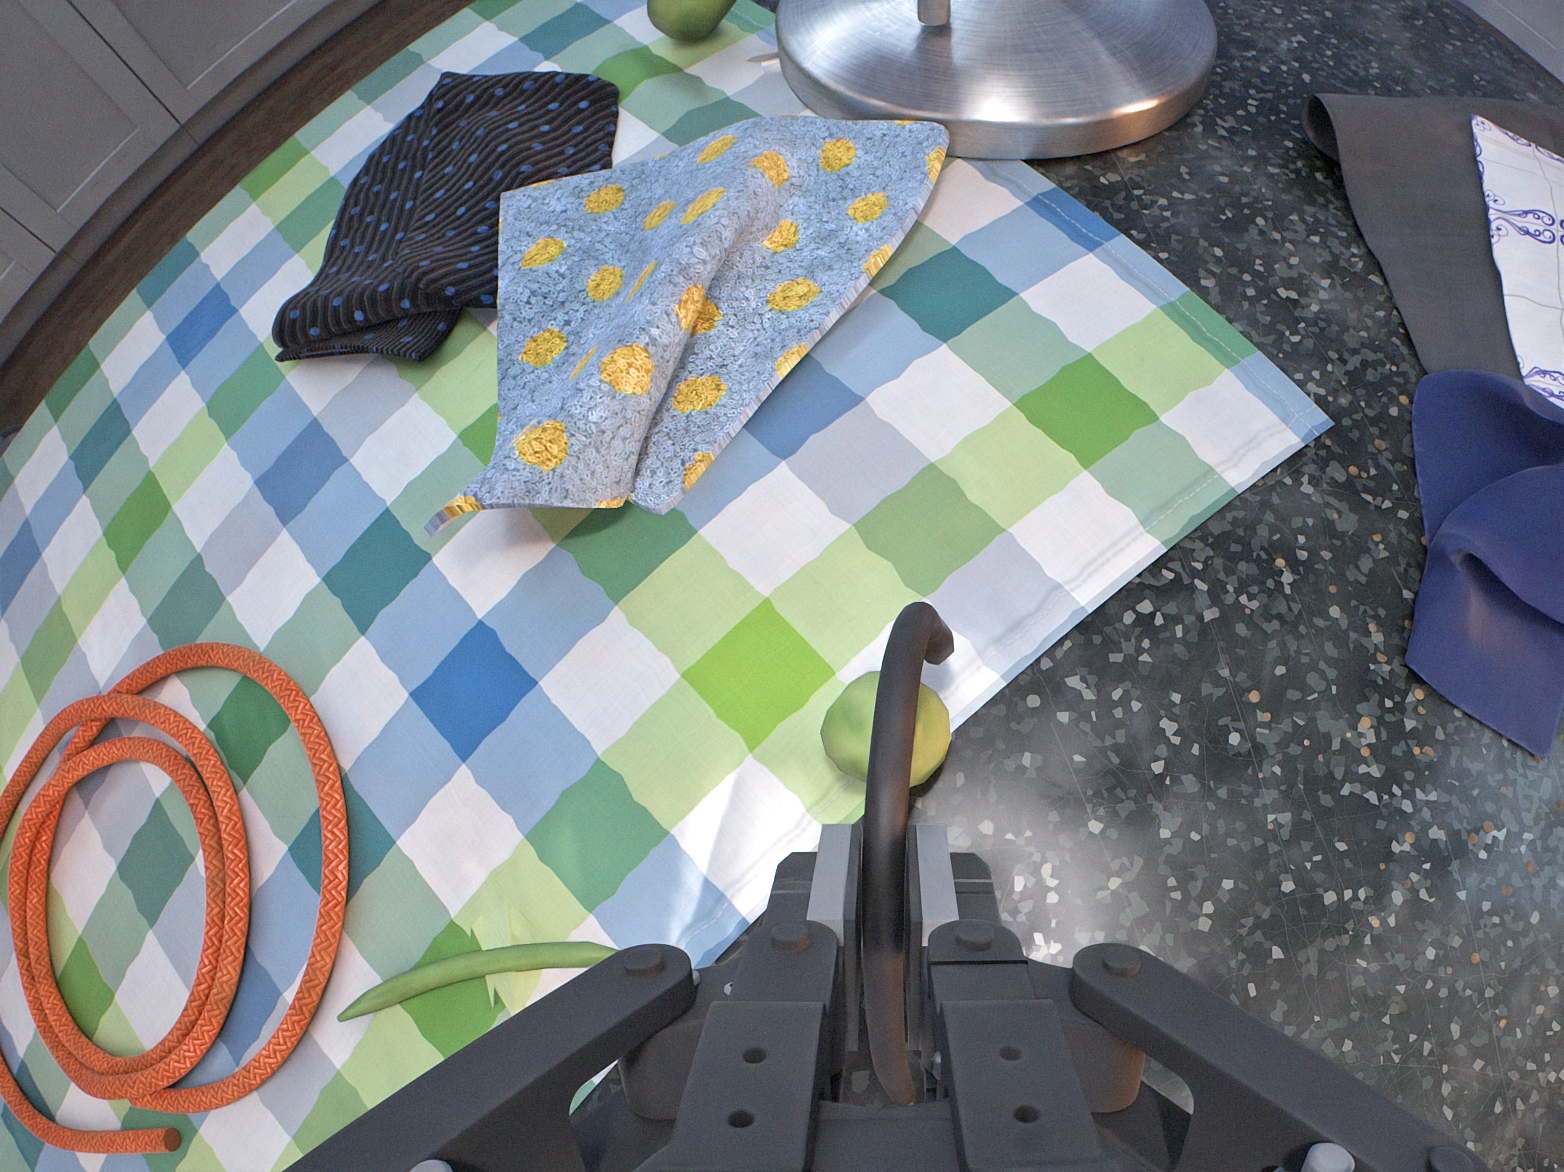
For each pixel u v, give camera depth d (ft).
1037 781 0.810
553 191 0.668
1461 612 0.794
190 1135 0.734
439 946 0.758
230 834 0.698
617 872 0.774
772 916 0.404
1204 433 0.798
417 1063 0.763
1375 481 0.823
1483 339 0.805
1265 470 0.807
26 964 0.666
